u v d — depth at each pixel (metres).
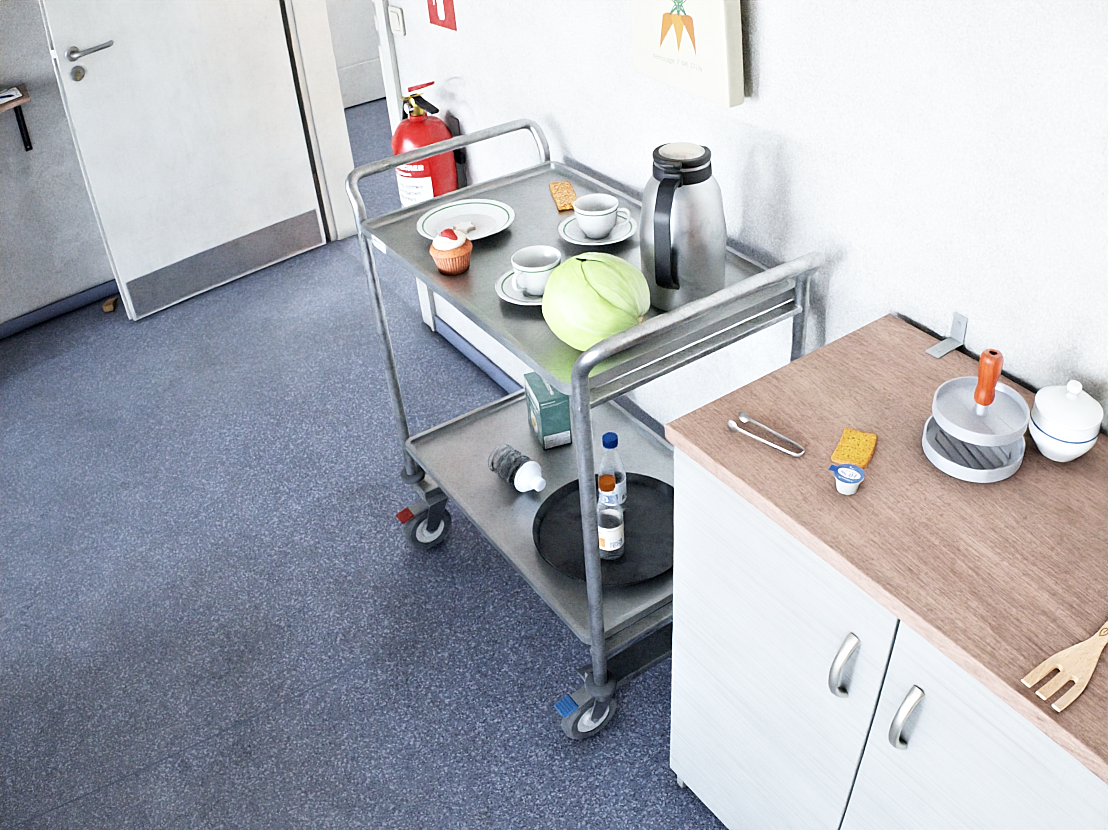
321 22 3.372
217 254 3.547
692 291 1.507
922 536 1.048
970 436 1.084
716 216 1.456
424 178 2.460
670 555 1.864
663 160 1.415
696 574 1.353
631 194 1.951
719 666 1.400
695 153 1.416
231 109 3.321
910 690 1.009
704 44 1.491
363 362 3.088
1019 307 1.237
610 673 1.762
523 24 2.033
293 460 2.699
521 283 1.586
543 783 1.806
